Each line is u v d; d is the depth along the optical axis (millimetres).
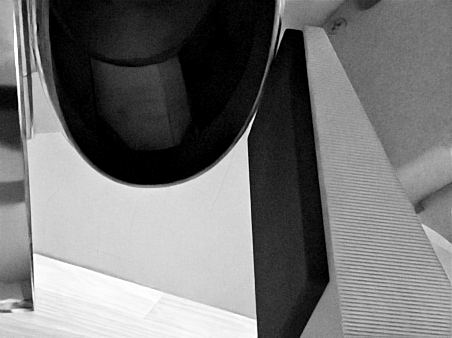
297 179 95
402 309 85
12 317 1309
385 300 86
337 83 103
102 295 1310
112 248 194
